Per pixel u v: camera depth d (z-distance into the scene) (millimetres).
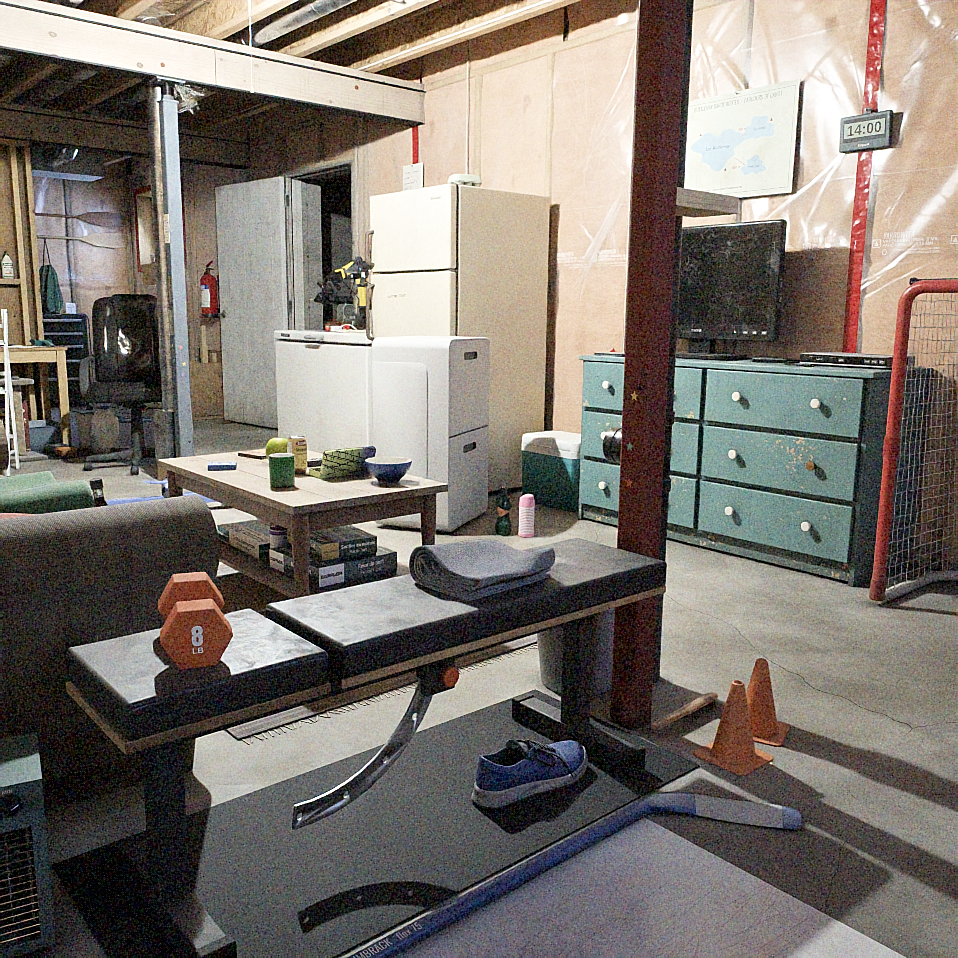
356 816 1765
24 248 6605
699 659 2602
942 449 3228
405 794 1847
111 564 1692
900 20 3431
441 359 3879
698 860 1636
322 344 5576
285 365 5957
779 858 1650
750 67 3973
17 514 2008
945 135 3358
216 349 8404
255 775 1924
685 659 2601
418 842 1681
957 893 1555
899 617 2987
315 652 1419
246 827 1723
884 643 2747
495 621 1658
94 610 1706
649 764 1982
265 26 4723
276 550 2859
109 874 1575
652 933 1442
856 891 1558
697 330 4015
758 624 2904
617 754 1943
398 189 6000
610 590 1866
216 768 1952
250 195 7368
